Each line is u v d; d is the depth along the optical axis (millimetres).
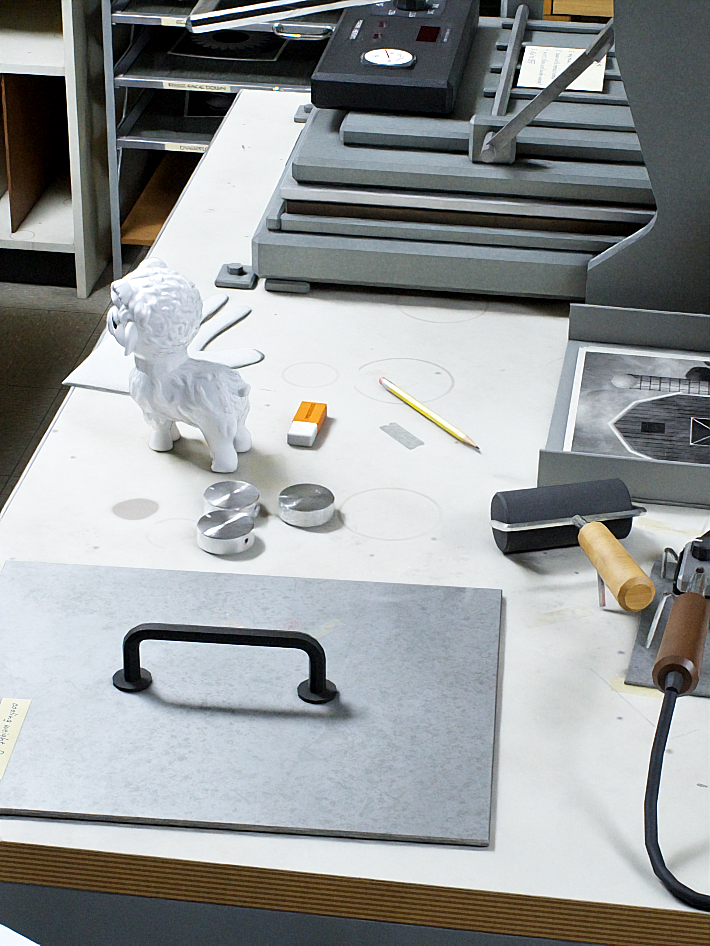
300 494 1715
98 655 1530
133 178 4273
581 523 1622
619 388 1910
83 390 1903
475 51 2278
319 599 1598
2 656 1527
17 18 4020
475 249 2043
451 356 1973
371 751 1435
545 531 1651
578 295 2044
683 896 1312
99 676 1507
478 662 1529
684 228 1965
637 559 1666
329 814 1376
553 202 2036
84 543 1675
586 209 2025
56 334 3841
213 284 2105
